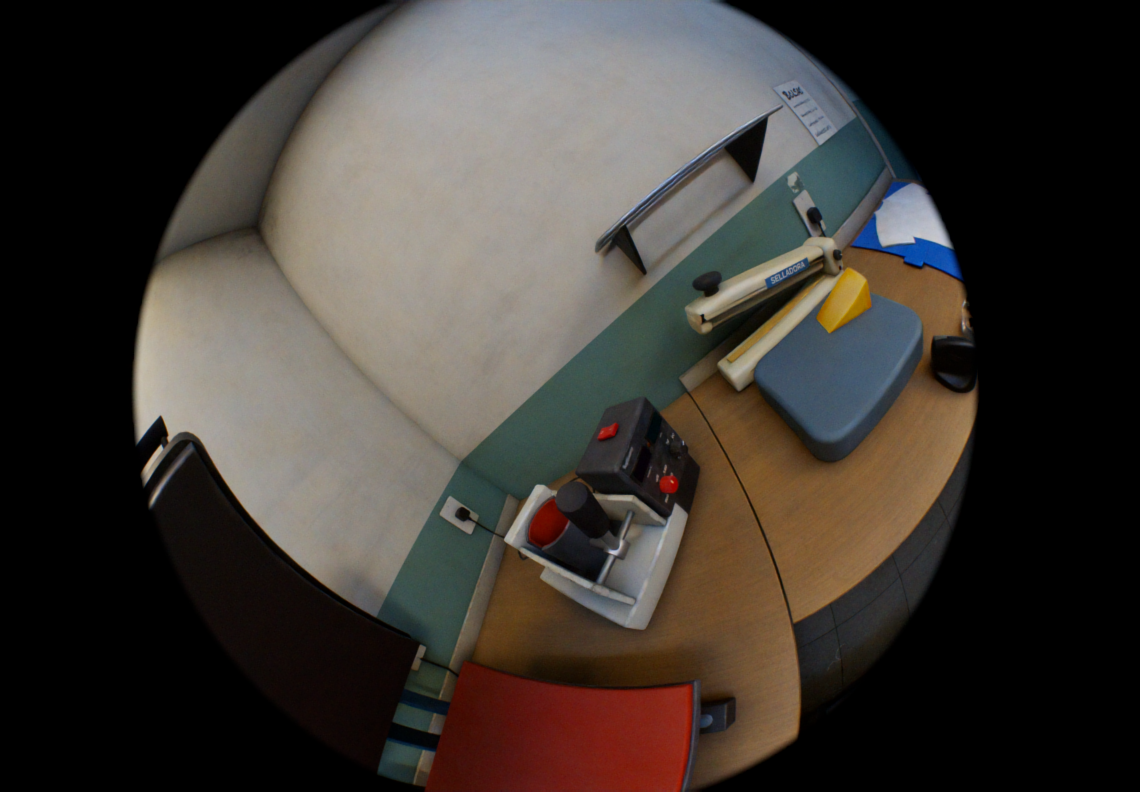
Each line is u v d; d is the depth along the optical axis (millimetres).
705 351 534
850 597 220
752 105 196
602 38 170
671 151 335
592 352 580
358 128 311
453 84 272
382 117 305
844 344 212
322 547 340
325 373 590
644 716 75
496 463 802
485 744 80
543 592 449
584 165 384
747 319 478
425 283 548
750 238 389
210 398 216
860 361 176
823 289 295
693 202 384
